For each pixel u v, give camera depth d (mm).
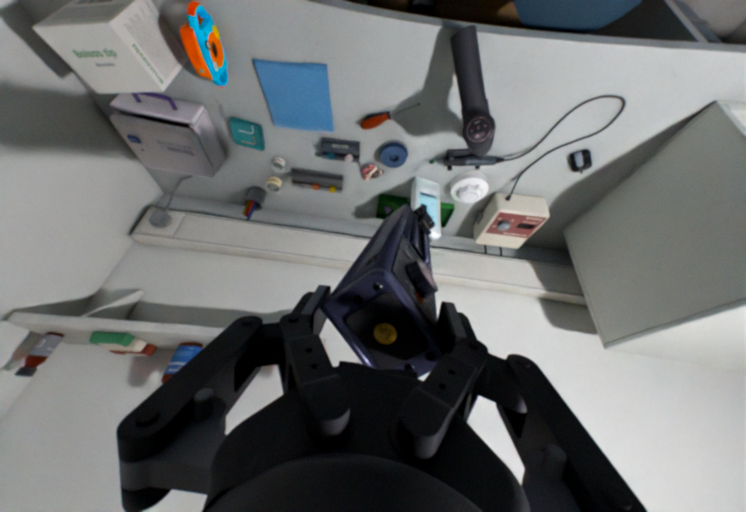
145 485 92
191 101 760
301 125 756
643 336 719
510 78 645
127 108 712
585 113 697
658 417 861
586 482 89
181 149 752
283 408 99
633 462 799
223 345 122
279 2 581
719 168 634
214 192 1022
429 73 646
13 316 674
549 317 976
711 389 919
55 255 756
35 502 658
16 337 713
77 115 765
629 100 672
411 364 161
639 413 860
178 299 880
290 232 981
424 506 54
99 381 764
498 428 795
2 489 665
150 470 91
